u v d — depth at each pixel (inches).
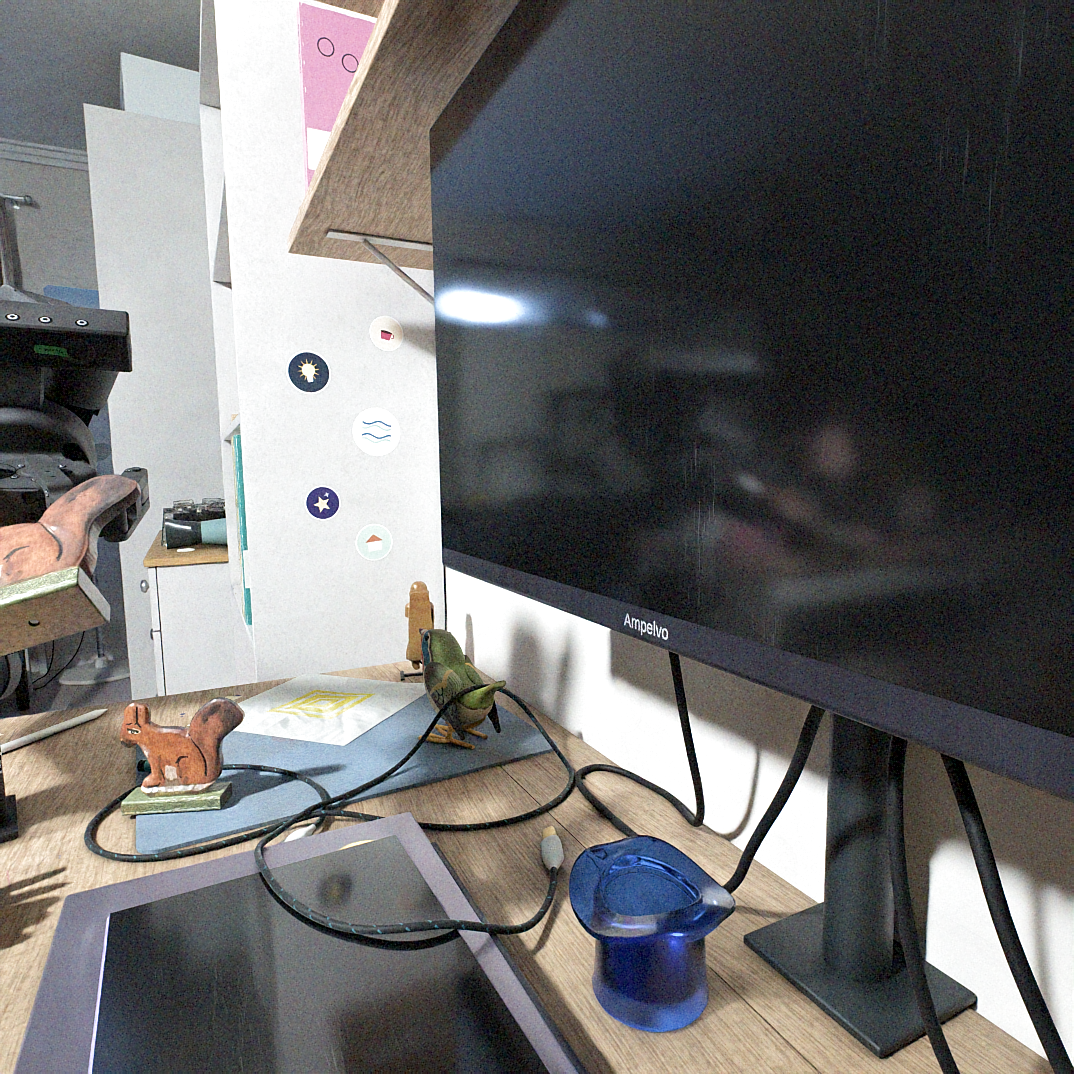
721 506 9.57
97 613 11.50
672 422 10.43
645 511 11.19
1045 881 12.53
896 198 6.98
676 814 21.48
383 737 27.61
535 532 14.87
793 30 7.98
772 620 8.85
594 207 11.99
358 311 38.04
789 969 14.49
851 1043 12.92
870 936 13.96
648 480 11.07
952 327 6.55
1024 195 5.93
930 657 6.95
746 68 8.66
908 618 7.14
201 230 94.00
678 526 10.45
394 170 24.19
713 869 18.54
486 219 16.17
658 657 22.79
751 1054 12.71
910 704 7.20
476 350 17.22
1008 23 5.95
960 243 6.43
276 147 35.45
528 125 13.99
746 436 9.06
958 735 6.76
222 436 59.78
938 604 6.84
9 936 16.25
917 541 7.00
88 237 137.10
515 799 22.60
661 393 10.62
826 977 14.25
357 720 29.39
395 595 40.46
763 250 8.60
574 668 28.03
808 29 7.80
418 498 40.56
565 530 13.66
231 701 21.99
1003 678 6.33
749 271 8.83
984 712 6.52
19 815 22.00
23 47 100.81
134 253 90.76
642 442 11.15
